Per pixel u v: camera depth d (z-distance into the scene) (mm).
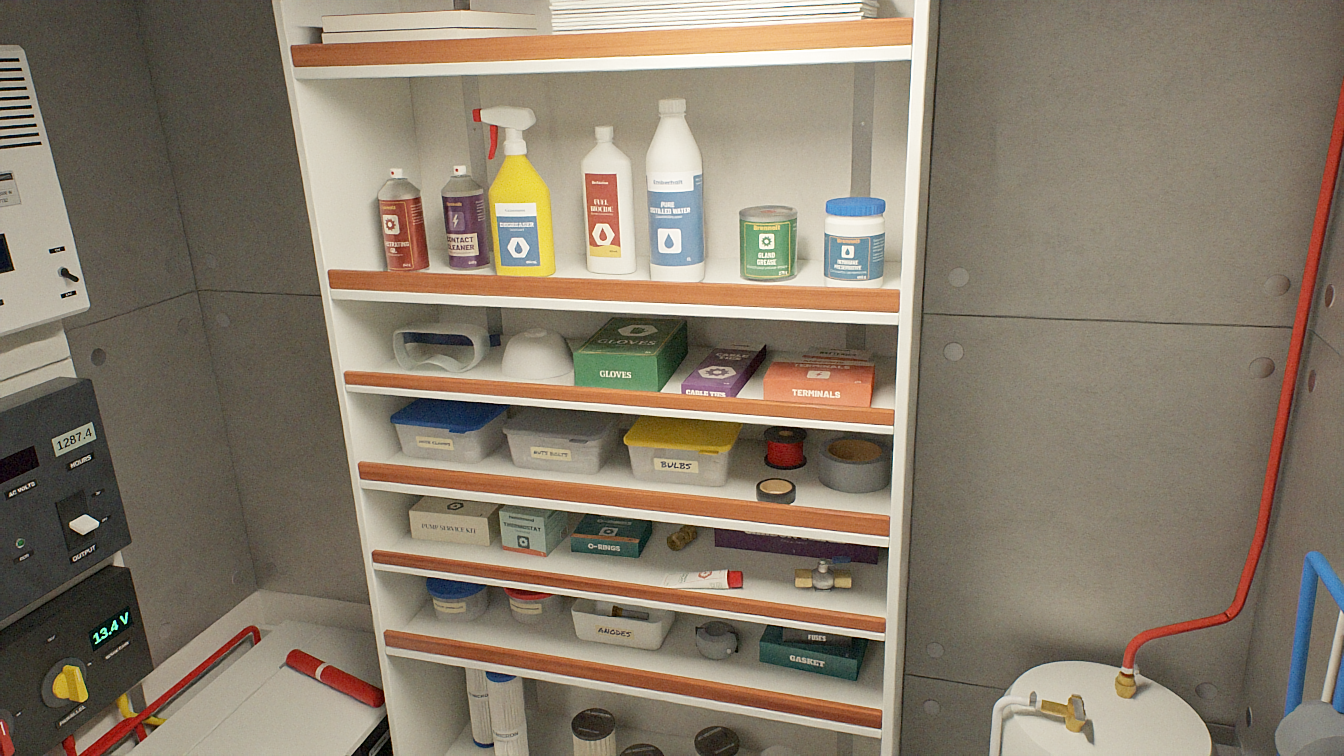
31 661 1553
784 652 1553
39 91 1565
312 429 1932
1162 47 1282
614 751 1823
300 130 1375
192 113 1770
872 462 1428
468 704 1974
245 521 2070
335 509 1983
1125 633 1561
